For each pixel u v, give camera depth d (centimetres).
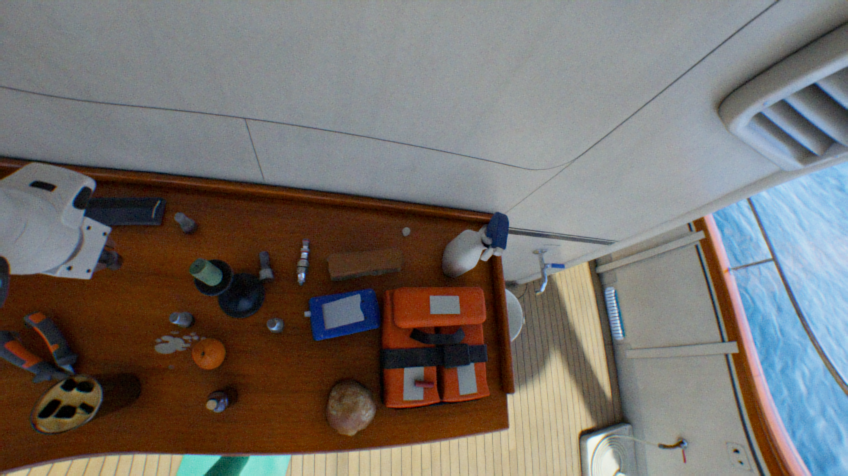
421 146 52.8
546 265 112.3
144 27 27.1
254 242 61.2
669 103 41.8
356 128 47.6
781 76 31.6
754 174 60.8
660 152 54.6
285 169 58.7
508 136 50.4
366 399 52.7
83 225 29.7
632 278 188.0
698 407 132.2
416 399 55.0
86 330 43.7
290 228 65.0
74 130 41.1
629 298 188.3
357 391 53.0
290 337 56.8
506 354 67.5
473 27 31.5
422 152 55.4
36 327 39.5
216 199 61.5
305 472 113.4
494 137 50.6
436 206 76.4
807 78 30.0
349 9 29.0
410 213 75.9
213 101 39.4
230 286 44.4
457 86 40.0
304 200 67.3
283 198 66.0
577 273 208.4
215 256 57.3
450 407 61.8
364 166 59.1
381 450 127.0
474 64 36.5
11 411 37.1
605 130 48.3
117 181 53.9
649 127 47.7
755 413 107.8
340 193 69.3
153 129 43.8
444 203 75.8
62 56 28.8
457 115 45.5
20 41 27.2
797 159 48.3
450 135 50.0
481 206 78.0
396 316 56.8
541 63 36.0
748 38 29.4
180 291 52.5
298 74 36.7
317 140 50.8
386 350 56.9
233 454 45.6
